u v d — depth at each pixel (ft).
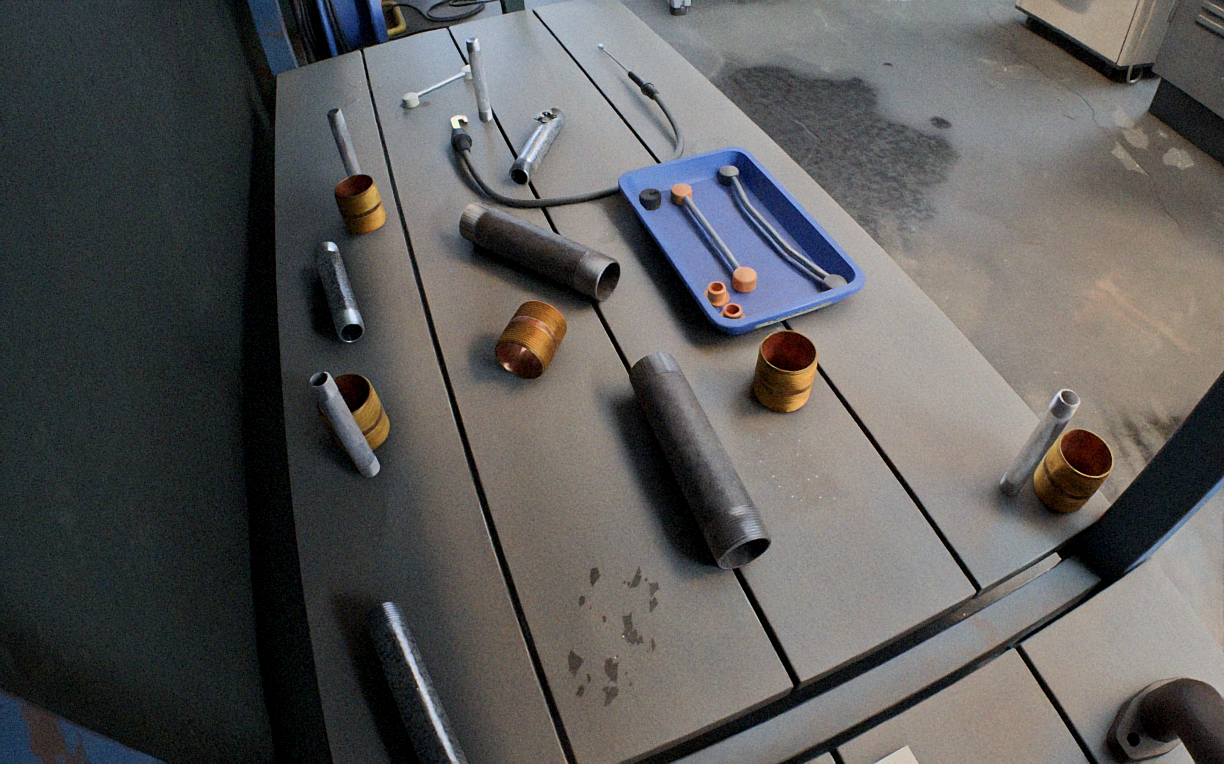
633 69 3.219
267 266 3.042
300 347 2.110
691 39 4.745
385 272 2.322
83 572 0.992
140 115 1.798
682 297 2.192
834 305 2.153
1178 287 3.028
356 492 1.767
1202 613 2.000
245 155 3.128
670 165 2.514
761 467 1.785
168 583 1.288
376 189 2.418
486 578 1.609
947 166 3.663
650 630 1.521
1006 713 1.354
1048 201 3.462
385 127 2.969
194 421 1.712
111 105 1.581
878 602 1.540
